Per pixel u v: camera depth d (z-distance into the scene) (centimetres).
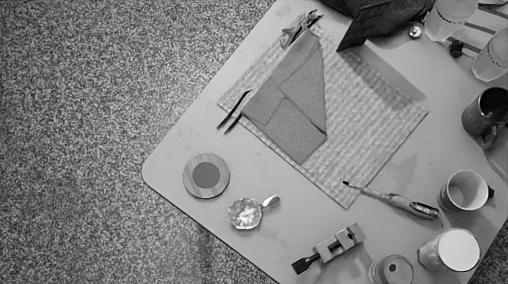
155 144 187.9
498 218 106.9
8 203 181.9
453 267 89.8
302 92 113.2
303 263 99.7
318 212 106.9
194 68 195.9
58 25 200.3
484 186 99.9
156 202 182.3
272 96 112.9
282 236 105.6
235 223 105.0
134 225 180.1
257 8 202.8
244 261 177.1
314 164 109.1
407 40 117.4
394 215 106.9
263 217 106.6
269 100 112.7
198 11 202.3
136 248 178.0
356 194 107.6
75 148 187.3
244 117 111.8
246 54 116.2
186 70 195.6
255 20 201.4
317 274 103.7
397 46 117.0
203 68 195.9
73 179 184.3
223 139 111.0
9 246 177.9
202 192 106.9
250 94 113.2
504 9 119.6
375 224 106.4
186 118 112.2
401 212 107.1
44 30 199.7
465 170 100.2
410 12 114.7
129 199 182.5
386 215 106.9
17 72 195.0
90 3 202.9
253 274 176.0
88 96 192.6
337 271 103.8
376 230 106.0
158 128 189.5
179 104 192.0
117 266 176.4
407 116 112.2
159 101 192.3
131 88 193.6
